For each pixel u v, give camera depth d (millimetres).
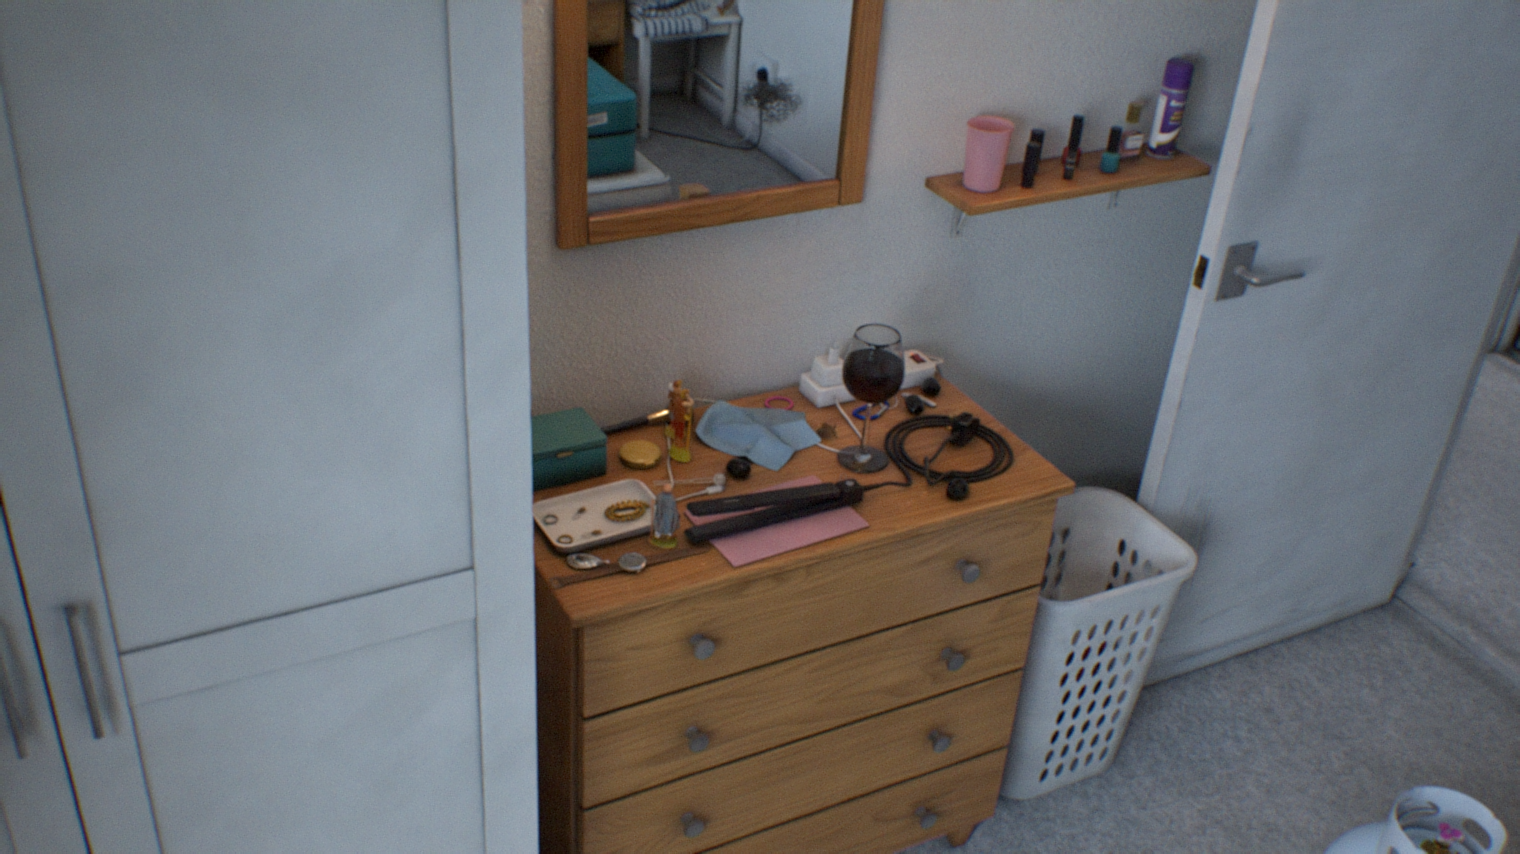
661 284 2357
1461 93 2704
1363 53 2533
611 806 2235
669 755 2237
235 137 1338
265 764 1709
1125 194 2726
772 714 2299
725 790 2338
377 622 1674
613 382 2410
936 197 2526
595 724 2131
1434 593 3562
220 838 1734
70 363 1372
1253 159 2539
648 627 2083
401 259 1470
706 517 2203
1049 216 2667
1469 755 3087
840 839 2544
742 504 2149
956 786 2623
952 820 2670
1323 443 3056
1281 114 2515
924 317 2651
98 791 1616
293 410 1500
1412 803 2372
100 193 1308
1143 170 2561
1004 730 2604
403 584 1670
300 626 1629
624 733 2168
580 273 2278
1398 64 2587
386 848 1863
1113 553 2942
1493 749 3105
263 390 1474
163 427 1445
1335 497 3177
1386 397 3077
